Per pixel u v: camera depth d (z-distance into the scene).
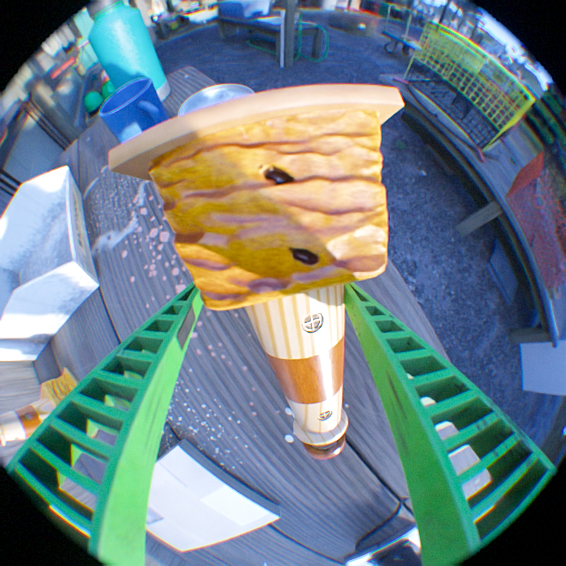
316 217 0.061
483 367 1.030
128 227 0.229
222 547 0.139
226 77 1.516
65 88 0.654
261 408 0.194
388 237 1.190
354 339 0.208
